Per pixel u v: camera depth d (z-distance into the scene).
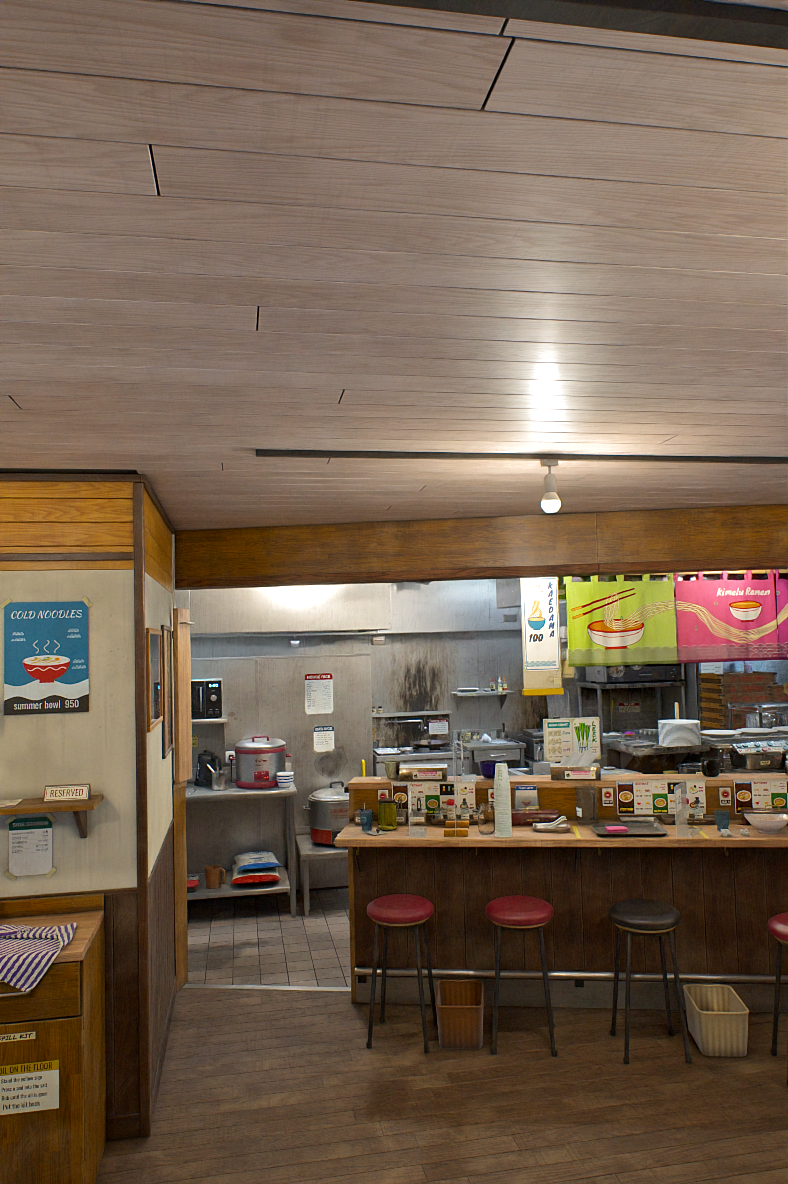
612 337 1.952
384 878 4.364
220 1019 4.193
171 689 4.476
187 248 1.463
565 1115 3.265
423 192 1.303
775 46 0.971
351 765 6.456
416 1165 2.977
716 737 6.167
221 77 1.028
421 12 0.931
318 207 1.341
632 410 2.583
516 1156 3.014
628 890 4.218
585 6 0.902
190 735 4.754
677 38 0.982
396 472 3.420
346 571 4.770
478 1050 3.803
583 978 4.071
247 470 3.303
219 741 6.290
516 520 4.673
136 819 3.258
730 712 6.914
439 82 1.048
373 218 1.378
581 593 5.523
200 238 1.429
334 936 5.346
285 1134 3.188
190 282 1.599
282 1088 3.521
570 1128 3.177
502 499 4.137
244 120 1.113
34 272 1.540
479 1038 3.814
